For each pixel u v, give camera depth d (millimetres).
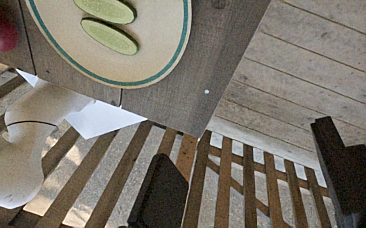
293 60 1041
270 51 1037
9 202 449
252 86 1181
